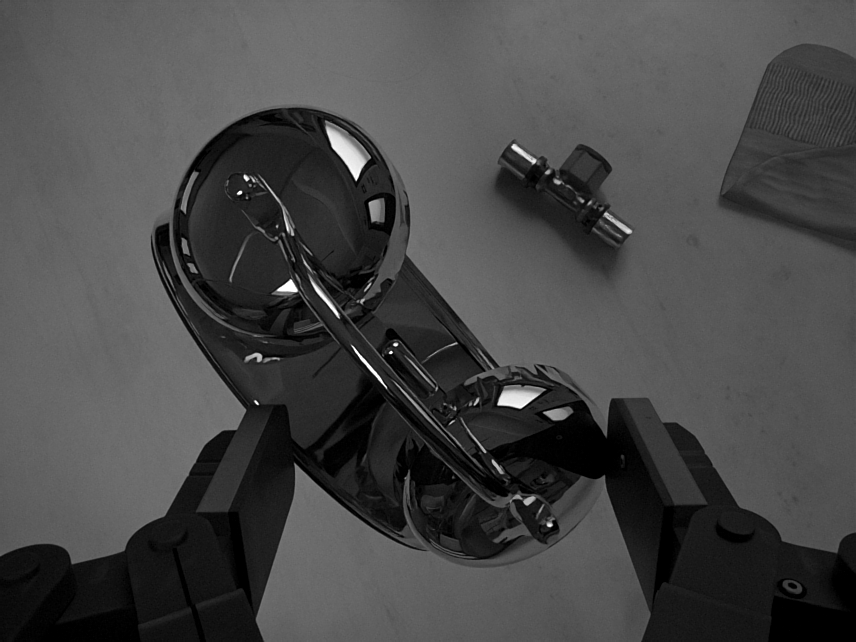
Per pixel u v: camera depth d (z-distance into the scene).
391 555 0.466
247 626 0.082
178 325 0.496
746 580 0.094
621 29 0.502
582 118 0.496
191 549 0.102
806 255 0.474
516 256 0.486
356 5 0.518
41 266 0.508
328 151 0.131
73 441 0.490
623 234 0.462
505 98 0.502
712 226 0.480
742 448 0.460
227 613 0.084
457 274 0.488
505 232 0.489
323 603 0.465
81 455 0.488
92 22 0.530
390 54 0.512
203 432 0.485
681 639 0.079
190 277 0.135
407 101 0.506
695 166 0.486
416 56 0.510
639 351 0.473
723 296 0.474
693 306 0.474
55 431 0.492
